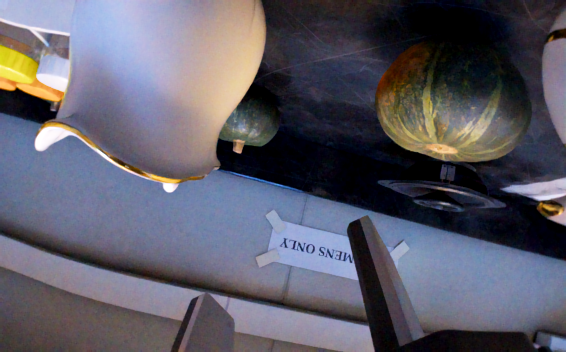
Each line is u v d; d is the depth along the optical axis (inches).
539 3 4.85
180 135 5.01
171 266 17.44
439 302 19.86
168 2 4.46
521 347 2.19
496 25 5.81
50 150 16.75
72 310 16.40
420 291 19.69
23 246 15.49
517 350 2.16
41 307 16.08
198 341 4.66
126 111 4.61
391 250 19.51
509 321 20.73
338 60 8.91
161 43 4.58
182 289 16.74
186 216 17.73
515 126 5.37
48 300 16.19
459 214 19.64
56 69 7.83
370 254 3.95
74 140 17.01
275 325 17.40
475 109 5.24
